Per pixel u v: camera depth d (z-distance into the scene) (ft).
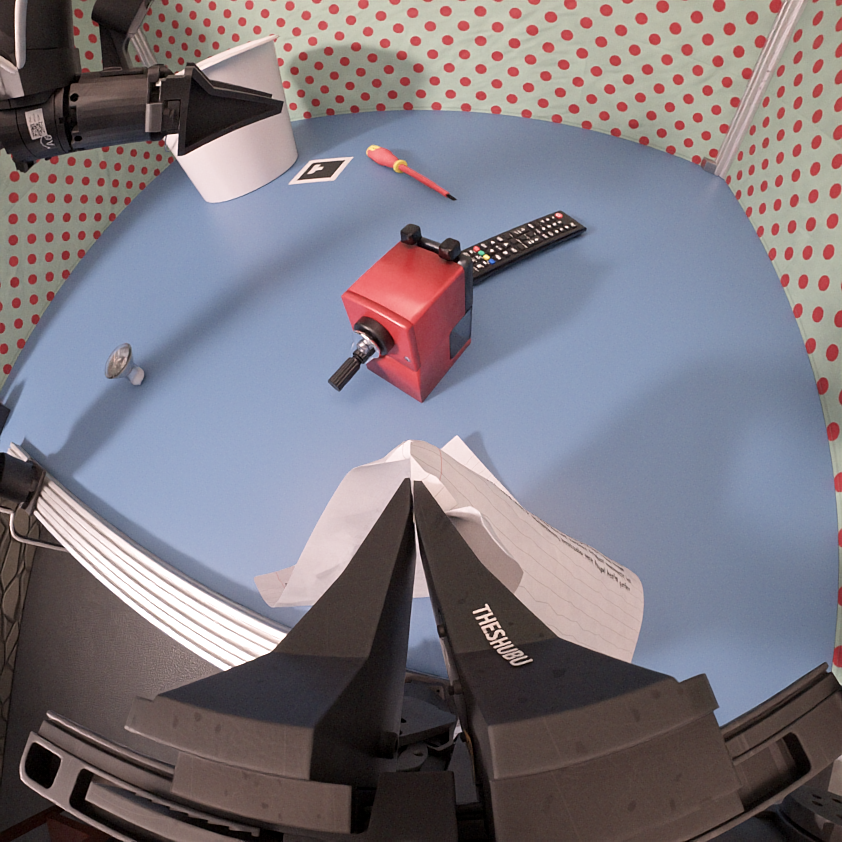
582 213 1.398
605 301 1.175
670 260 1.258
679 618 0.739
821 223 0.828
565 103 1.731
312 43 1.582
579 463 0.955
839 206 0.695
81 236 1.802
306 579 0.598
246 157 1.508
